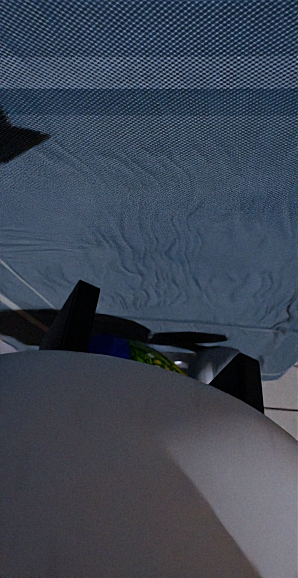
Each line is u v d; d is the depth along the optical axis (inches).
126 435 2.71
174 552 2.37
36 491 2.43
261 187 7.36
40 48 5.03
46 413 2.75
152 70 5.21
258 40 4.71
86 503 2.42
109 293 13.56
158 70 5.20
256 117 5.81
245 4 4.33
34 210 8.80
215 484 2.70
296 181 7.12
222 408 3.13
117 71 5.26
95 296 4.14
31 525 2.32
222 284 12.00
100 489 2.48
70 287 13.29
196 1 4.35
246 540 2.58
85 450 2.61
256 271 10.91
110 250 10.40
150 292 13.17
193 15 4.49
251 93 5.42
